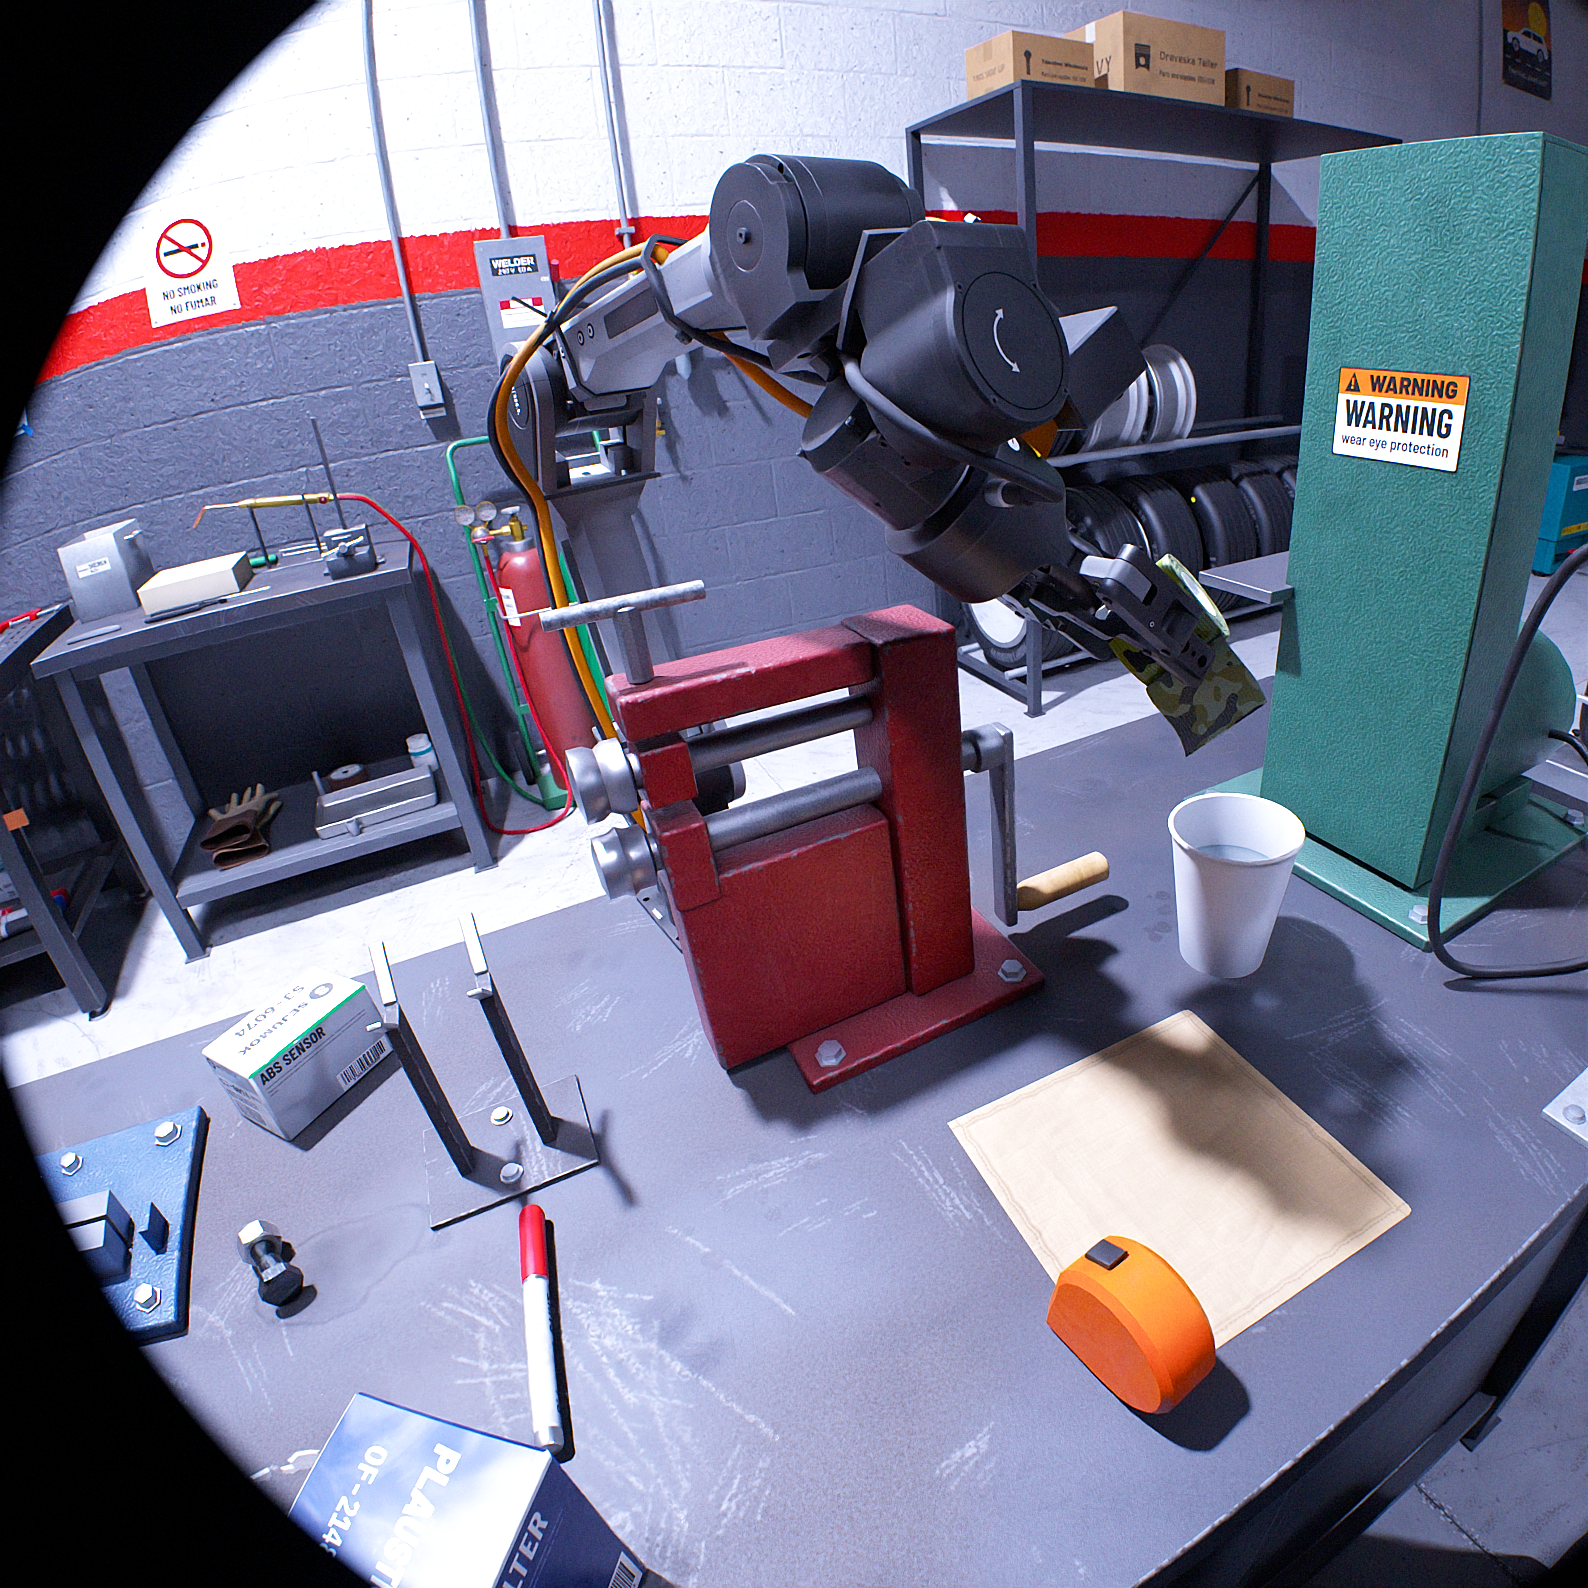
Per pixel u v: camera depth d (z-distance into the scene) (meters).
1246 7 3.196
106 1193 0.415
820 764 2.884
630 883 0.461
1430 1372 0.691
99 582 1.857
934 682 0.499
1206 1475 0.335
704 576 3.043
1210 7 3.122
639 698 0.423
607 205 2.437
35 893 1.679
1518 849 0.706
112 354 1.910
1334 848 0.726
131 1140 0.484
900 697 0.491
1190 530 3.264
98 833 2.182
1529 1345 0.903
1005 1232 0.448
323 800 2.378
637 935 0.690
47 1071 1.674
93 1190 0.443
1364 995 0.586
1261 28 3.269
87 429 1.944
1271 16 3.267
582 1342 0.399
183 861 2.155
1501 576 0.551
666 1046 0.580
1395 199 0.507
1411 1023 0.559
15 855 1.627
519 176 2.288
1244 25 3.226
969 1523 0.325
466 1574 0.213
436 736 2.209
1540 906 0.656
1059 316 2.740
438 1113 0.459
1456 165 0.467
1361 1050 0.543
